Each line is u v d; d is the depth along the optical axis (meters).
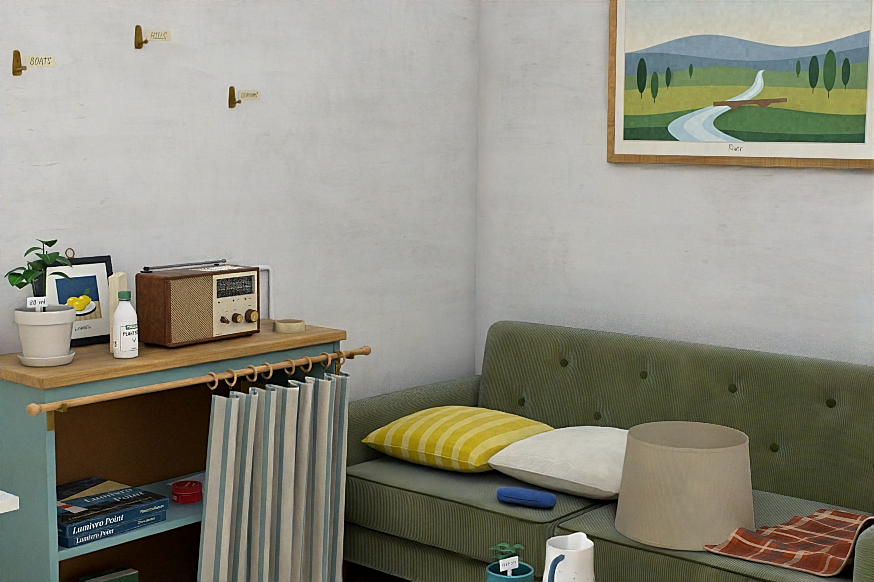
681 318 3.776
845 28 3.351
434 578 3.380
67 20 3.005
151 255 3.250
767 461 3.380
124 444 3.207
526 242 4.124
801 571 2.756
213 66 3.348
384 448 3.598
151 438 3.269
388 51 3.852
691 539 2.878
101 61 3.086
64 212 3.045
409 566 3.436
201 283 3.069
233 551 3.061
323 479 3.209
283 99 3.546
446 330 4.180
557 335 3.851
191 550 3.404
